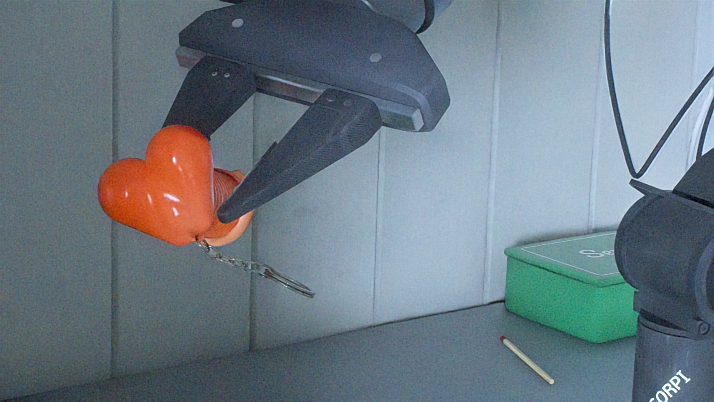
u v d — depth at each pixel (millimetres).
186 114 821
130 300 1196
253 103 1228
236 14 857
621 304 1297
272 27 840
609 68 963
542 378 1214
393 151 1313
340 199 1291
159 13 1166
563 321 1313
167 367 1226
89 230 1166
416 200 1336
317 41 823
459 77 1338
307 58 816
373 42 812
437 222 1354
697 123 1134
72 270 1164
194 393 1160
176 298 1219
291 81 823
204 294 1233
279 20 843
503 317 1353
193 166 758
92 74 1144
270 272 773
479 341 1291
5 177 1120
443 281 1370
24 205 1133
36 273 1148
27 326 1151
